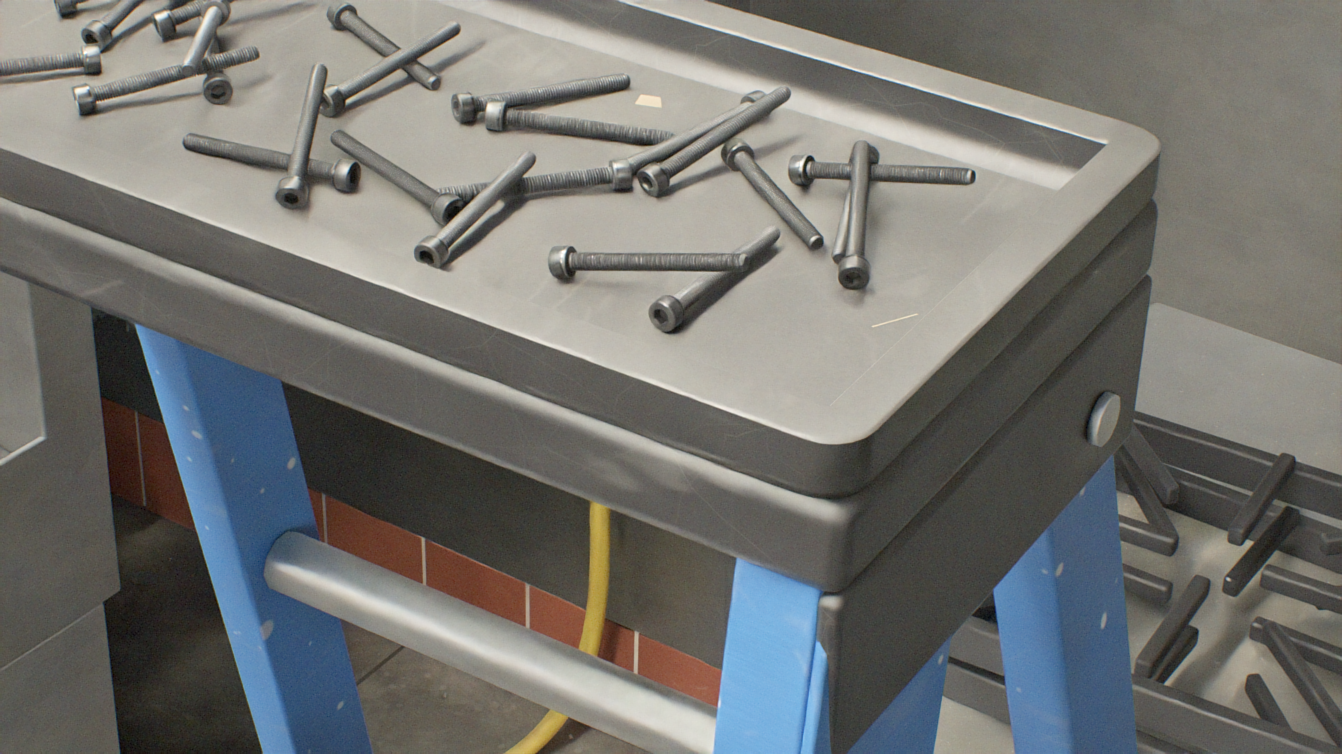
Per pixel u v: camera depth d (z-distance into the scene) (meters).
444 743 3.194
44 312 2.058
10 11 0.855
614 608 3.136
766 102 0.782
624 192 0.767
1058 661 0.836
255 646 1.133
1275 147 2.384
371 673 3.296
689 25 0.824
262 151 0.772
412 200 0.761
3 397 2.117
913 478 0.675
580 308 0.716
